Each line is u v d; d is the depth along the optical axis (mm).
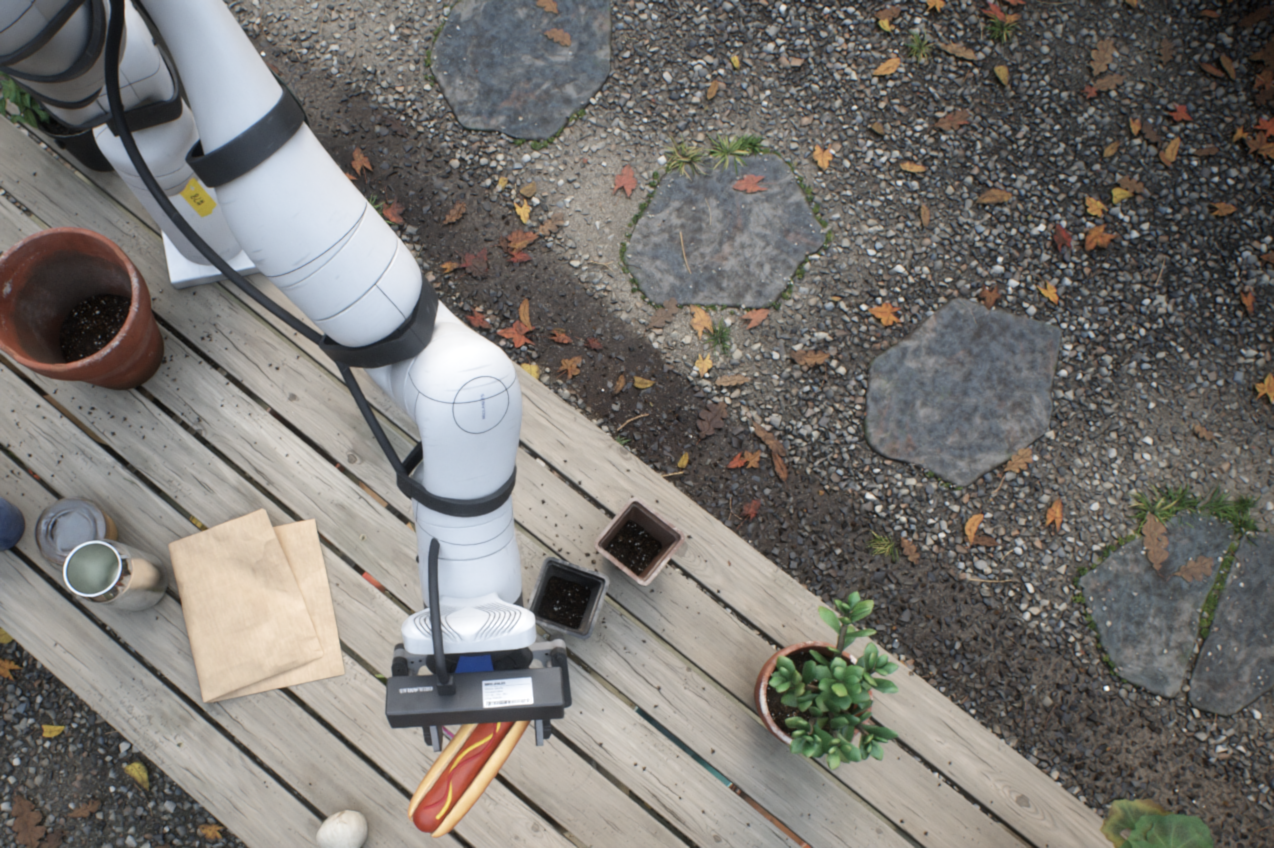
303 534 967
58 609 958
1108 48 1973
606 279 1883
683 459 1810
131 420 994
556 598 944
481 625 582
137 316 871
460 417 519
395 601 1462
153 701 942
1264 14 1988
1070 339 1864
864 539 1790
